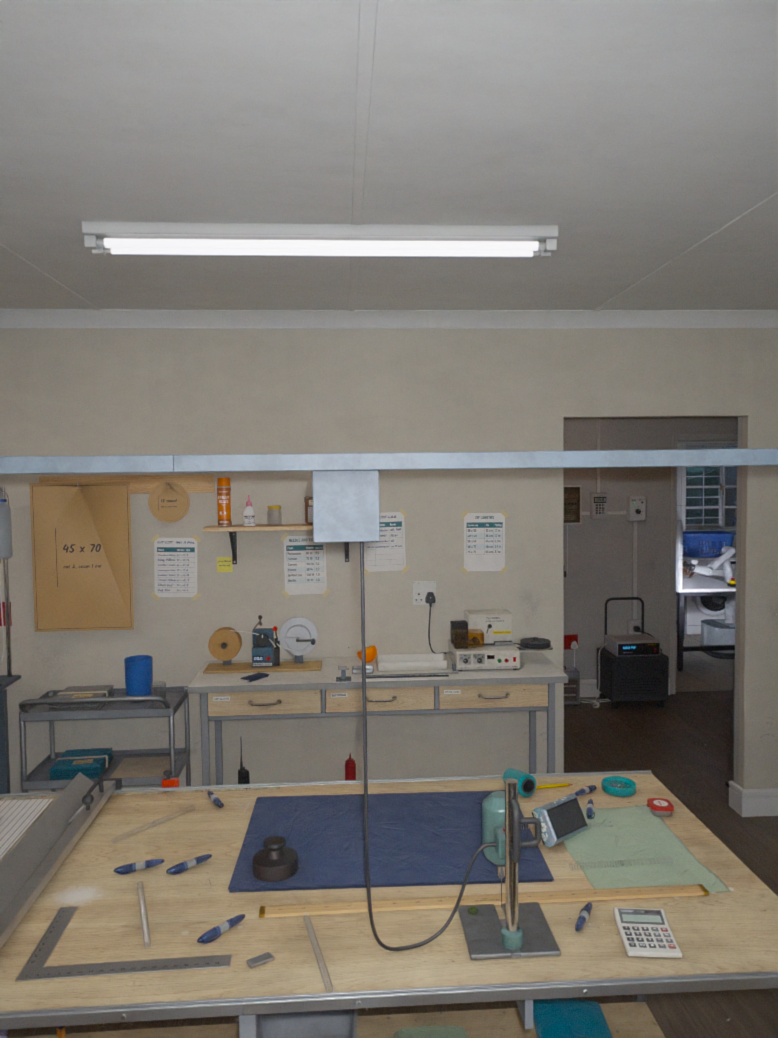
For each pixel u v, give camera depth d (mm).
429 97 1665
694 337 4023
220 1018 2678
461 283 3316
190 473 3905
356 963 1544
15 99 1660
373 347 3926
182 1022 2662
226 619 3957
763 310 3960
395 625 4011
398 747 4048
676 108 1733
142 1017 1423
